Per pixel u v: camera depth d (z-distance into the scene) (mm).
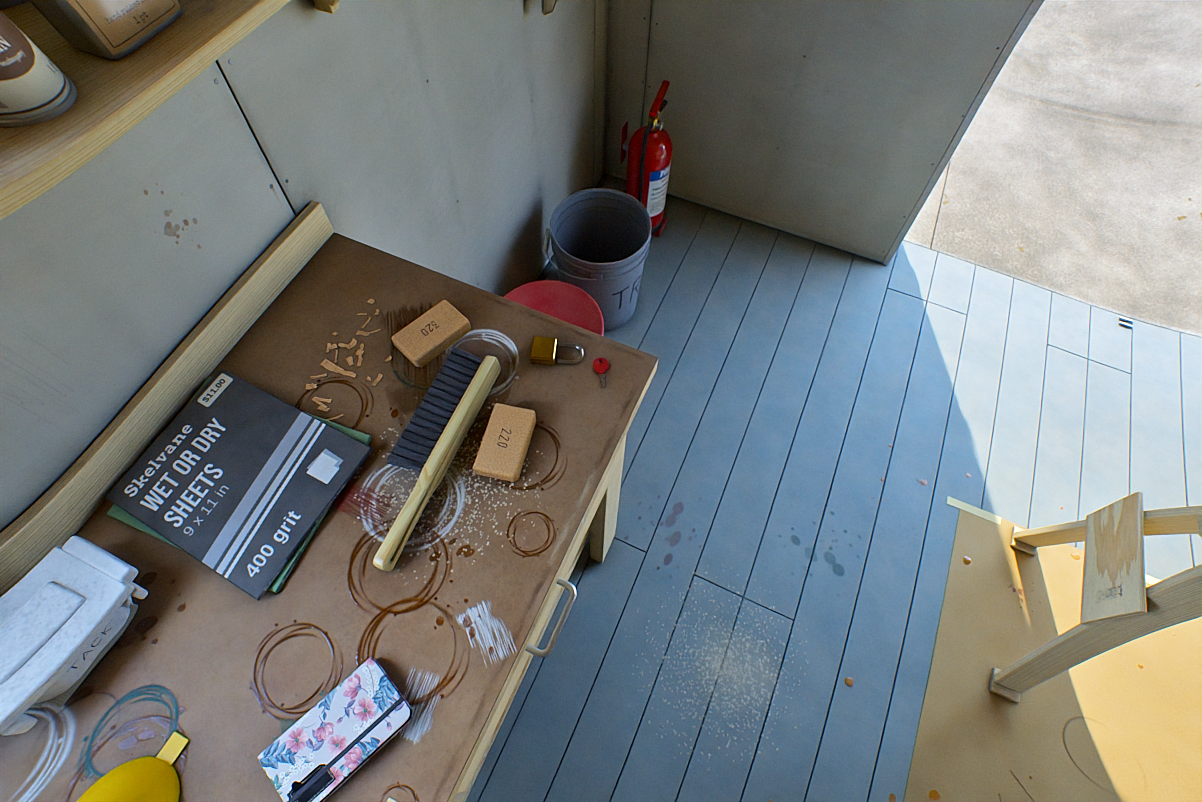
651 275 2260
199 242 907
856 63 1773
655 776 1496
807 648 1642
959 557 1762
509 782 1487
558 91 1846
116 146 745
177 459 899
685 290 2227
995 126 2697
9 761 737
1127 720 1566
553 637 907
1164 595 1194
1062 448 1934
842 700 1581
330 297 1068
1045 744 1531
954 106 1747
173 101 789
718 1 1799
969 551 1771
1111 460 1914
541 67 1693
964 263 2302
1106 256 2332
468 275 1733
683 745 1530
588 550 1762
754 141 2115
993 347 2119
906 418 1981
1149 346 2129
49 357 763
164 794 701
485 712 760
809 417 1979
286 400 969
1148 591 1213
